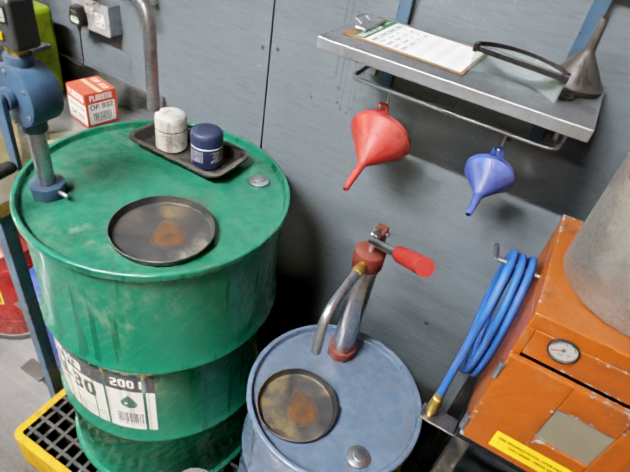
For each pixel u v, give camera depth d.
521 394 0.807
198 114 1.482
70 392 1.309
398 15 1.031
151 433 1.256
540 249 1.157
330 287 1.574
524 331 0.760
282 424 1.040
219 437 1.400
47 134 1.424
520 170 1.087
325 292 1.597
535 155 1.055
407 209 1.283
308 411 1.071
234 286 1.032
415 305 1.435
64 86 1.655
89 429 1.347
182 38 1.368
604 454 0.785
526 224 1.143
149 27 0.745
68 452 1.508
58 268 0.938
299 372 1.135
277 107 1.326
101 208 1.039
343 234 1.435
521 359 0.777
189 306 0.991
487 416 0.871
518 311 0.925
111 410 1.208
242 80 1.338
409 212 1.285
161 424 1.236
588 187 1.035
